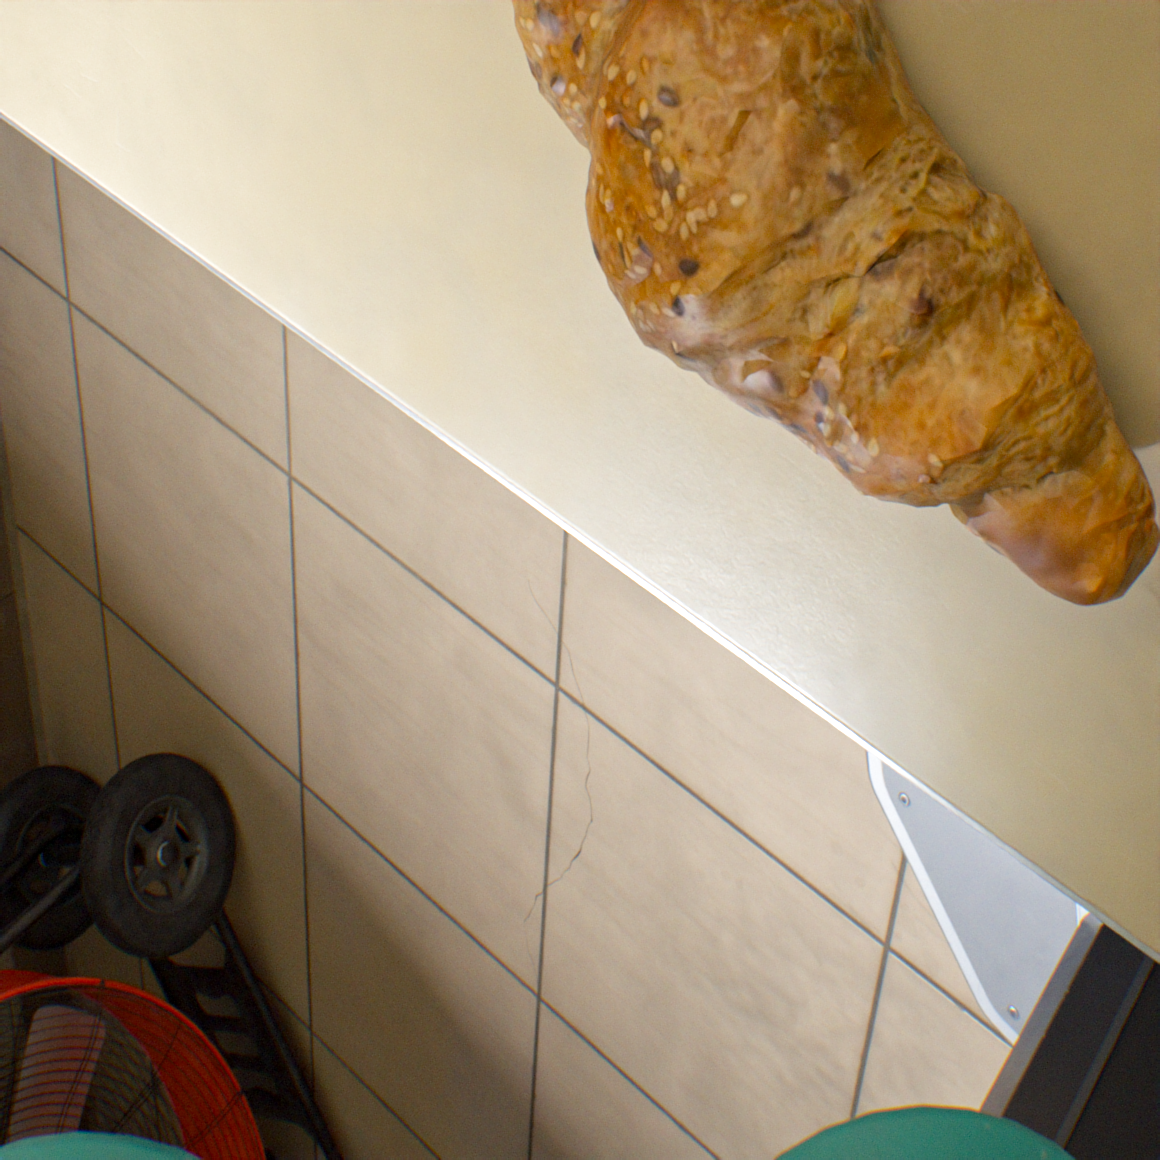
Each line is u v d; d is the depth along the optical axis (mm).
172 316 1919
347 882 2117
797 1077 1672
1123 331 277
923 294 259
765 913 1616
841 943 1561
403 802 1966
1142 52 259
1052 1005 911
